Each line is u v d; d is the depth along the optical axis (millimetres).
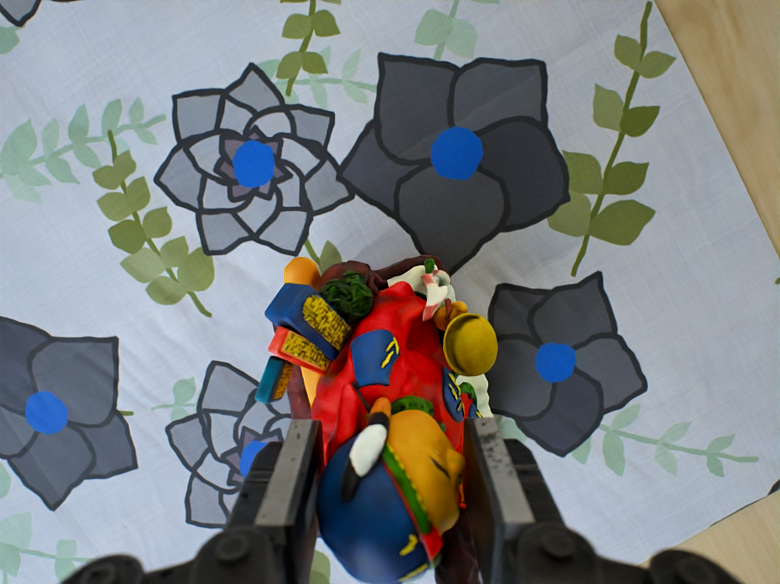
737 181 176
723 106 174
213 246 186
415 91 176
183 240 186
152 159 182
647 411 189
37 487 202
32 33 177
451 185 180
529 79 174
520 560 72
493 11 171
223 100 178
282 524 82
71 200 185
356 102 177
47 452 199
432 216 182
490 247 182
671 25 171
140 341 192
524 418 191
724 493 193
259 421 195
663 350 186
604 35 171
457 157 178
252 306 188
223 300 188
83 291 189
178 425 196
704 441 190
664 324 184
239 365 192
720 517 195
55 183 184
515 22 171
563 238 181
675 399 188
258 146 180
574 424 191
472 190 180
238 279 187
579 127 176
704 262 181
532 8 170
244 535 78
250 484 98
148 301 189
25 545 206
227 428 195
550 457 193
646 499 194
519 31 172
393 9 172
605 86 173
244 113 178
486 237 182
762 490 193
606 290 183
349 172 180
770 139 175
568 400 189
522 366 188
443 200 181
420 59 174
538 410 190
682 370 187
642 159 176
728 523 196
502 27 172
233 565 72
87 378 194
